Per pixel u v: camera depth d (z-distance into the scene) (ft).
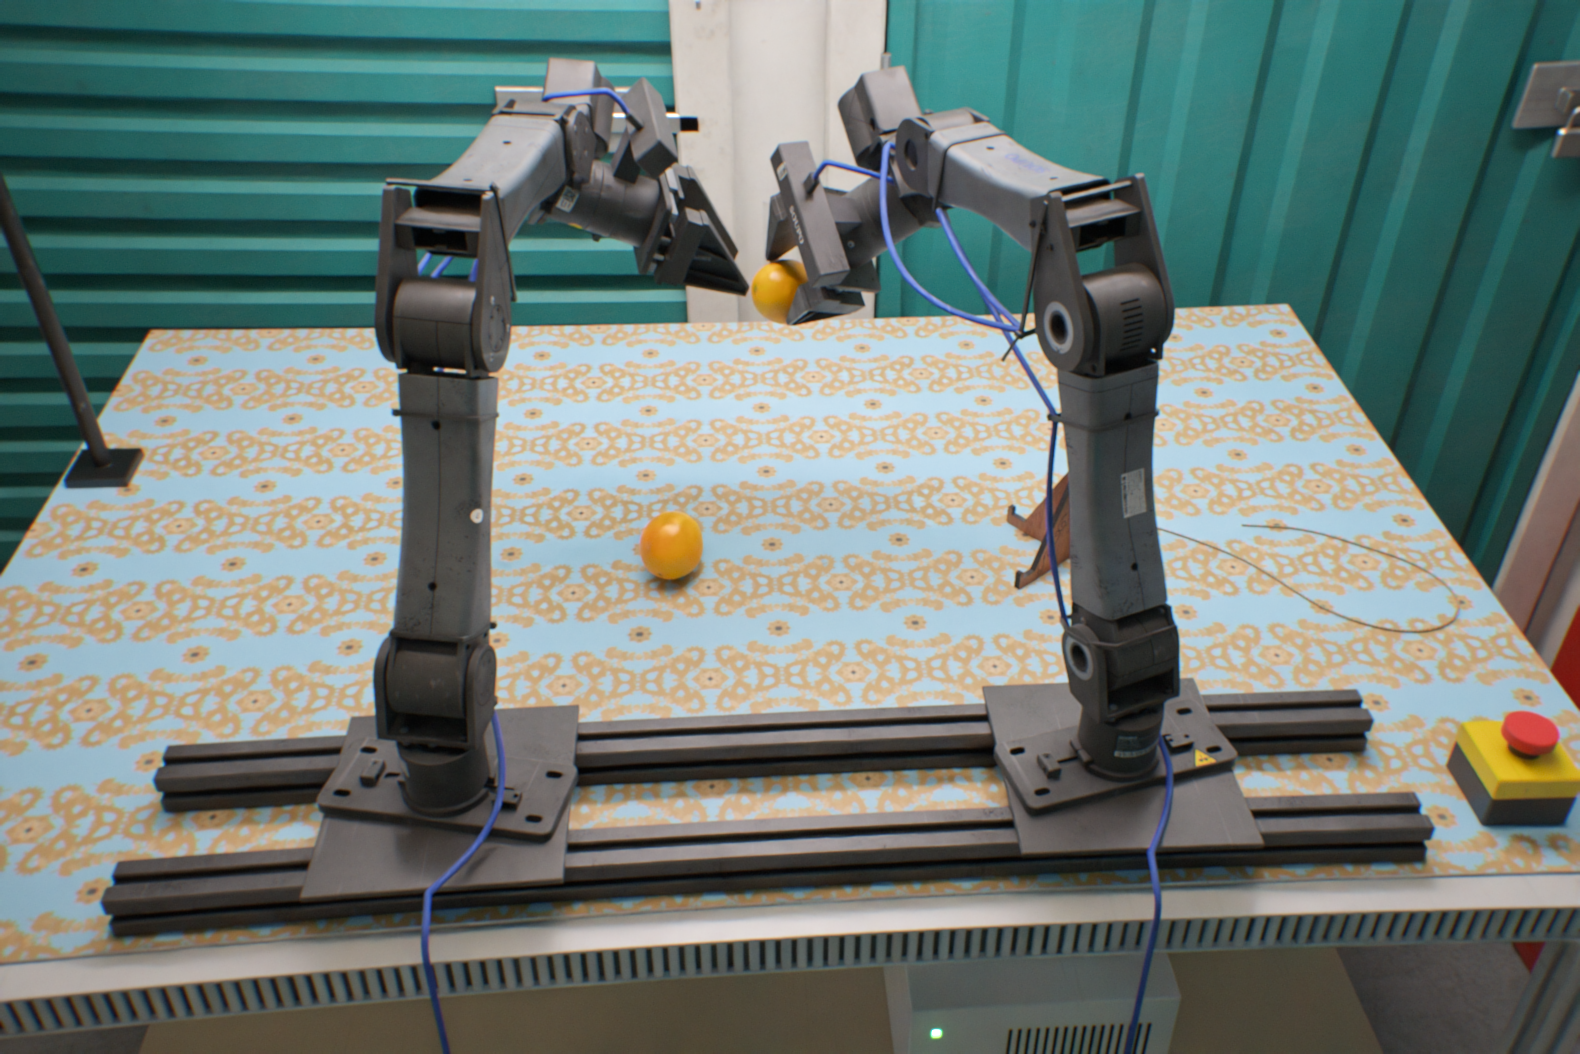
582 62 4.241
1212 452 5.419
